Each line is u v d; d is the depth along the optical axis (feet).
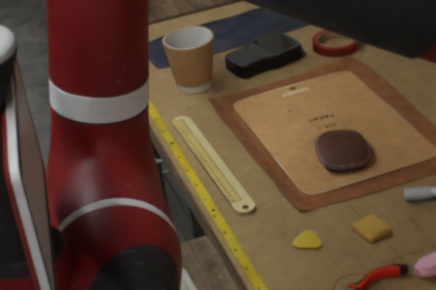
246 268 4.911
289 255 4.959
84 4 3.107
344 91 6.228
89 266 2.988
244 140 5.861
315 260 4.904
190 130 6.029
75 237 3.073
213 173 5.606
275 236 5.100
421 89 6.173
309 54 6.735
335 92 6.230
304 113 6.060
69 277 2.972
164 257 3.049
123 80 3.253
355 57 6.623
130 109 3.330
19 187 2.342
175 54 6.276
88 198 3.191
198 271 8.065
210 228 5.242
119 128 3.340
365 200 5.272
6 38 2.563
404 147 5.622
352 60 6.576
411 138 5.691
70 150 3.372
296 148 5.741
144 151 3.447
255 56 6.565
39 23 14.552
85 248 3.026
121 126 3.340
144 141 3.451
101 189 3.218
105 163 3.333
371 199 5.274
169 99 6.436
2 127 2.524
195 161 5.781
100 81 3.224
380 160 5.540
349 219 5.150
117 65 3.214
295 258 4.934
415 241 4.940
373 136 5.754
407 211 5.152
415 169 5.445
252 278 4.842
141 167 3.398
